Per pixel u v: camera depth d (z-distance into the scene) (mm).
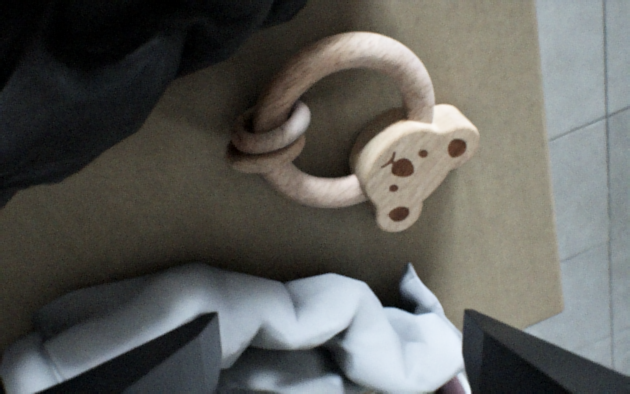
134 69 163
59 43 171
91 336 222
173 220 247
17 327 257
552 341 1848
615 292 1789
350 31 221
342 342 247
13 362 221
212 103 223
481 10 229
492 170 273
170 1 165
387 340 248
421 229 283
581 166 1479
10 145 150
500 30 235
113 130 160
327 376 258
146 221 244
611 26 1280
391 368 242
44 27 163
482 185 277
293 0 183
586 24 1263
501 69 245
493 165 272
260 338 244
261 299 237
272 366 255
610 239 1654
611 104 1396
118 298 235
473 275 309
